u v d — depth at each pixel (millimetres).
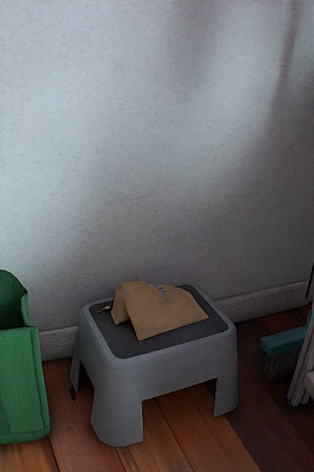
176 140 1072
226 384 1052
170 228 1175
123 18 900
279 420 1064
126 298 1009
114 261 1161
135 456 963
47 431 986
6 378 874
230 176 1168
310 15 1036
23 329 844
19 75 882
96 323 1021
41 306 1145
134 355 940
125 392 937
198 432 1032
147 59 960
